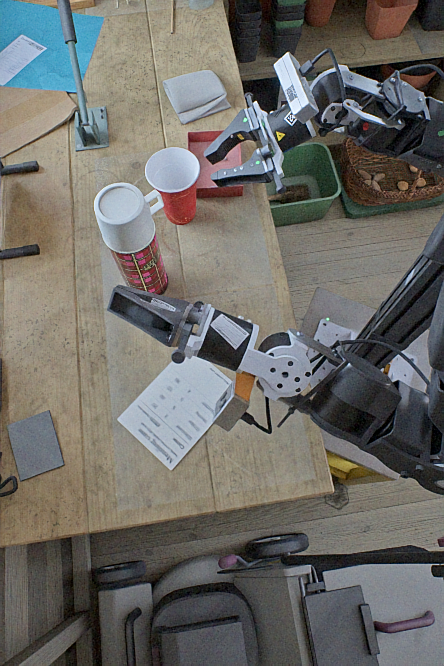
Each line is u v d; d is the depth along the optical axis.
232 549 1.358
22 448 0.623
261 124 0.629
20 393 0.657
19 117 0.835
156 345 0.680
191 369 0.664
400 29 1.434
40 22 0.920
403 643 1.022
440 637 1.026
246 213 0.760
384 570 1.075
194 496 0.605
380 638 1.026
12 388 0.660
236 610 1.113
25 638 0.974
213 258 0.730
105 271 0.724
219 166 0.789
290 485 0.608
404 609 1.046
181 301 0.519
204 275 0.720
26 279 0.722
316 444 0.627
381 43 1.453
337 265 1.689
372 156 1.776
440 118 0.623
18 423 0.633
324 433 1.011
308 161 1.765
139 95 0.855
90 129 0.824
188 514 0.597
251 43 1.364
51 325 0.693
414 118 0.605
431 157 0.646
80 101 0.772
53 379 0.664
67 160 0.803
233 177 0.671
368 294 1.646
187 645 1.007
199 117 0.828
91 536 1.376
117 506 0.602
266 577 1.132
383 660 1.011
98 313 0.699
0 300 0.710
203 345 0.468
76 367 0.670
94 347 0.680
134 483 0.612
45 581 1.120
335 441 1.005
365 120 0.633
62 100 0.845
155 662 1.053
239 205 0.765
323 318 1.108
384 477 1.009
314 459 0.620
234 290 0.710
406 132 0.637
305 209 1.657
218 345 0.467
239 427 0.636
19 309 0.704
